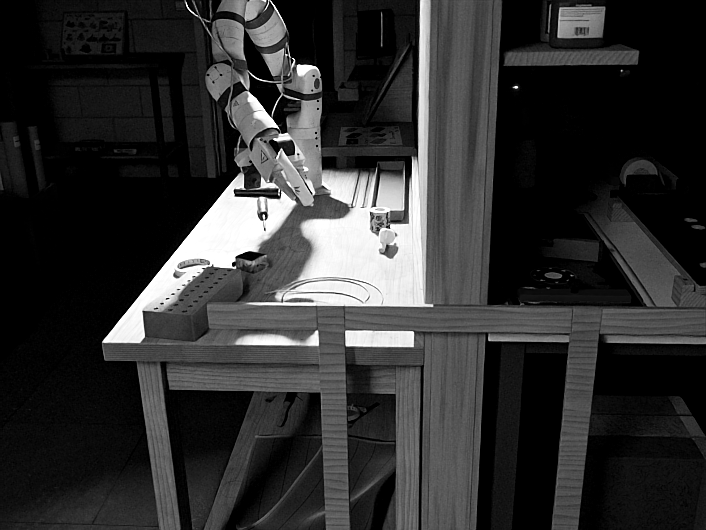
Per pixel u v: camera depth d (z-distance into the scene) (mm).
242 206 2029
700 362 2942
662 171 2124
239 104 1581
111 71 5441
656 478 1450
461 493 1368
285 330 1334
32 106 5496
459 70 1099
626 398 1633
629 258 1513
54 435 2566
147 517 2173
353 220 1900
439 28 1080
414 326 1213
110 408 2717
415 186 1957
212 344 1292
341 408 1278
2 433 2583
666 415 1575
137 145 5173
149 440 1421
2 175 3804
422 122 1575
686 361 2952
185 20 5278
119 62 4867
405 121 2863
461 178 1157
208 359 1302
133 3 5259
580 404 1244
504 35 1355
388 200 2040
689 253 1393
